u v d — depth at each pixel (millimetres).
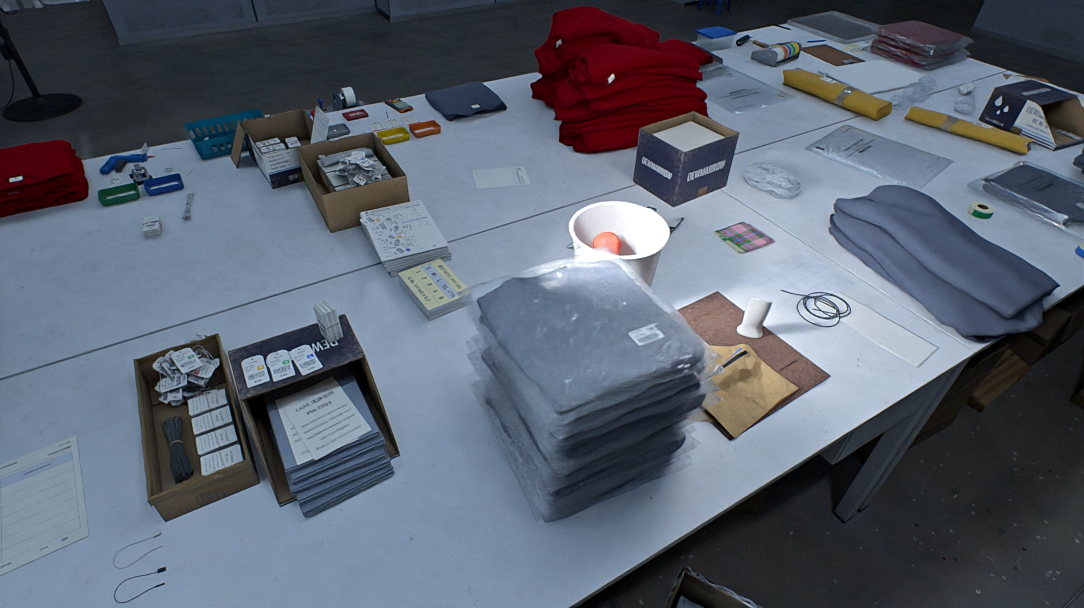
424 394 1546
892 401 1569
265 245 2012
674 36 6625
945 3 7934
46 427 1440
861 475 2131
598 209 1773
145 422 1370
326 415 1368
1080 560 2200
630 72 2482
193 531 1253
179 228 2073
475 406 1520
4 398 1502
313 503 1279
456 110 2764
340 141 2292
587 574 1206
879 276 1970
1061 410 2734
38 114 4689
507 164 2476
